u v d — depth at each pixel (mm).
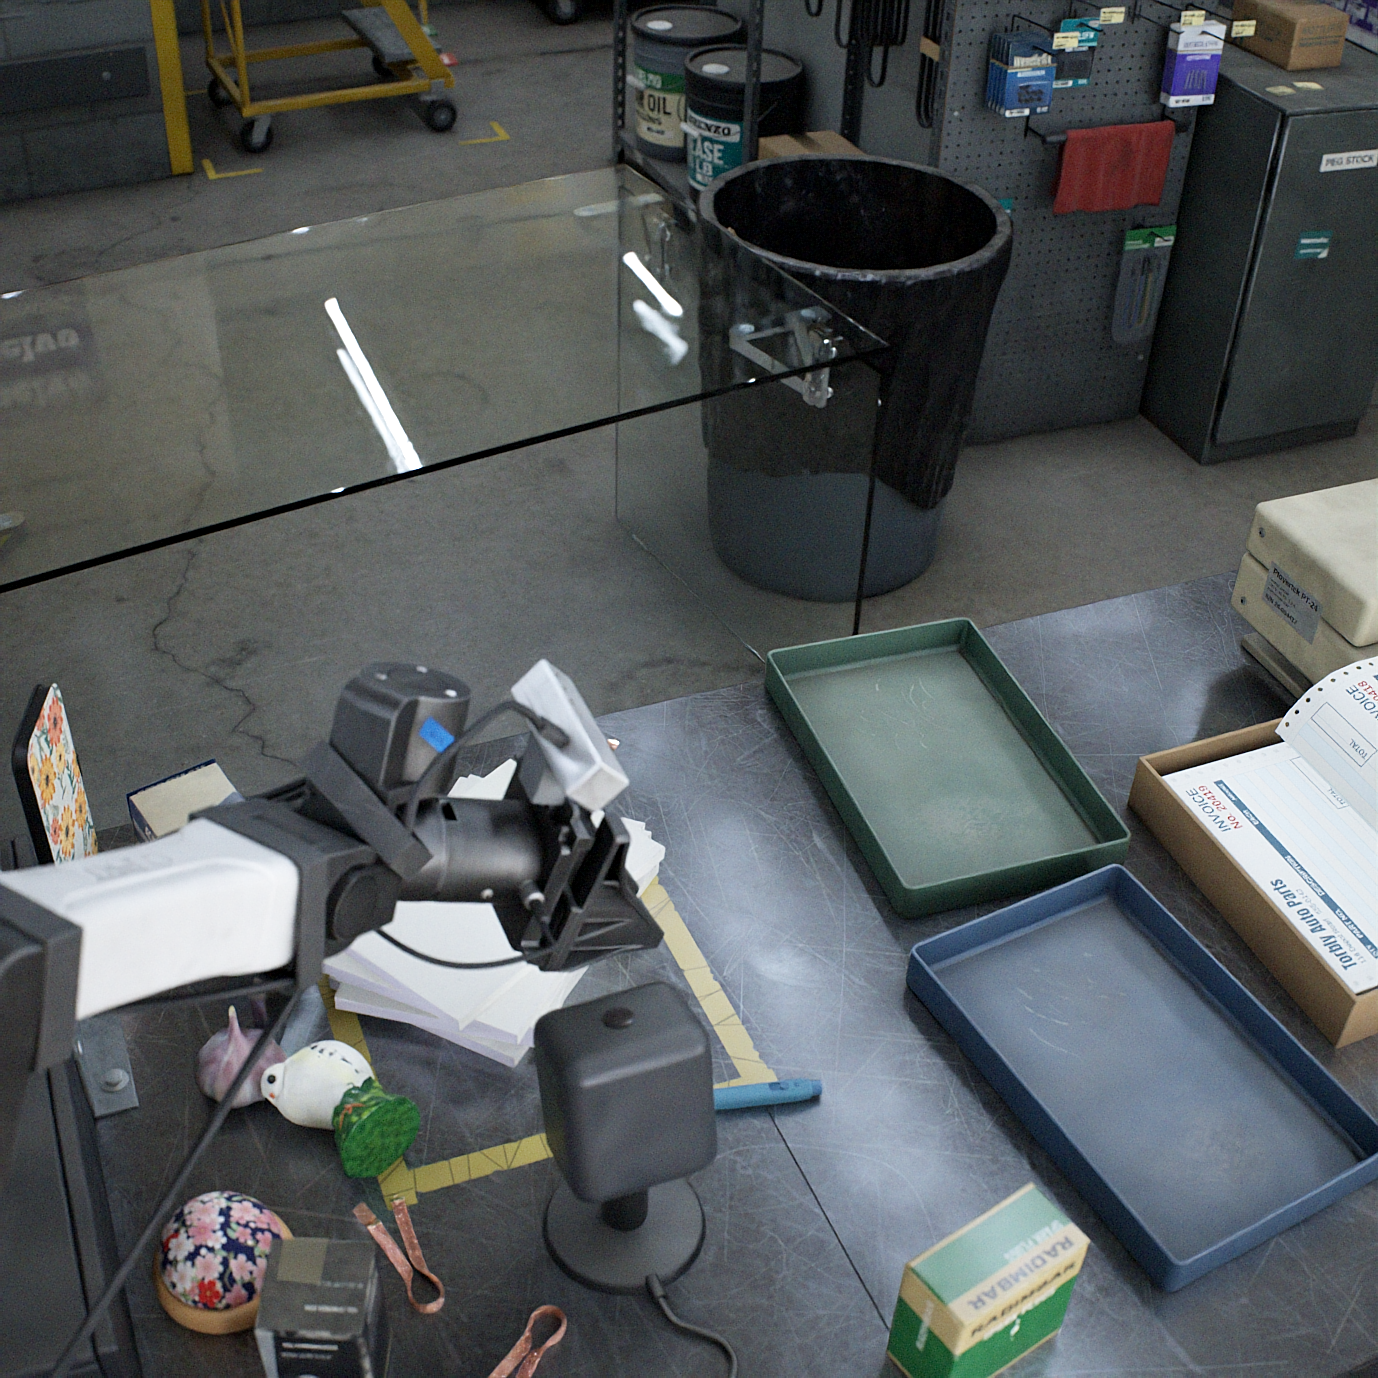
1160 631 1527
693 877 1269
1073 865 1260
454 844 887
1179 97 3316
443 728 857
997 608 3280
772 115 4304
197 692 3014
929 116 3584
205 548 3367
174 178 4863
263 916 764
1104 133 3280
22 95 4520
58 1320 842
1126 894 1242
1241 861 1243
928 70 3528
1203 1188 1056
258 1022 1102
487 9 6194
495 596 3264
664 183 4675
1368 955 1171
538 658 3117
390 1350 959
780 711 1421
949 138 3259
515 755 950
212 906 735
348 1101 1041
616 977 1190
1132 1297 998
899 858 1284
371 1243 907
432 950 1133
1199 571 3404
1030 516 3541
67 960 623
